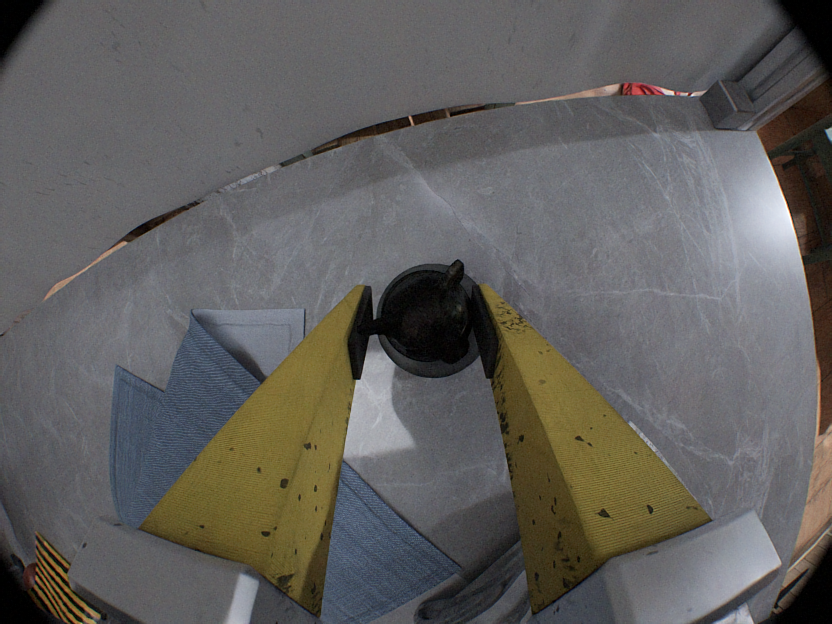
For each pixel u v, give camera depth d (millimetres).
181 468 145
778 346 137
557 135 161
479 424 157
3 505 213
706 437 141
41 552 178
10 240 109
